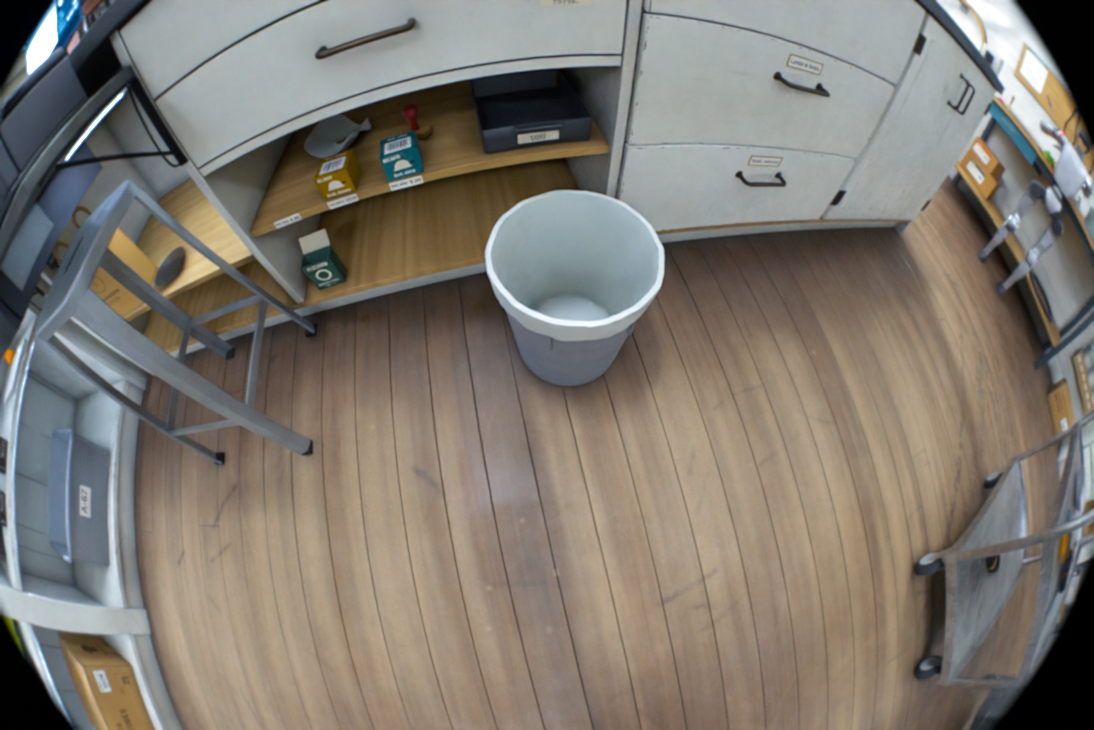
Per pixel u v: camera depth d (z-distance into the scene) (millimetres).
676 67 428
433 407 743
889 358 741
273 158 625
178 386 392
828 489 621
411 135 541
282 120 382
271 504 650
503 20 348
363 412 742
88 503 425
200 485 658
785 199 734
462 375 772
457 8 320
